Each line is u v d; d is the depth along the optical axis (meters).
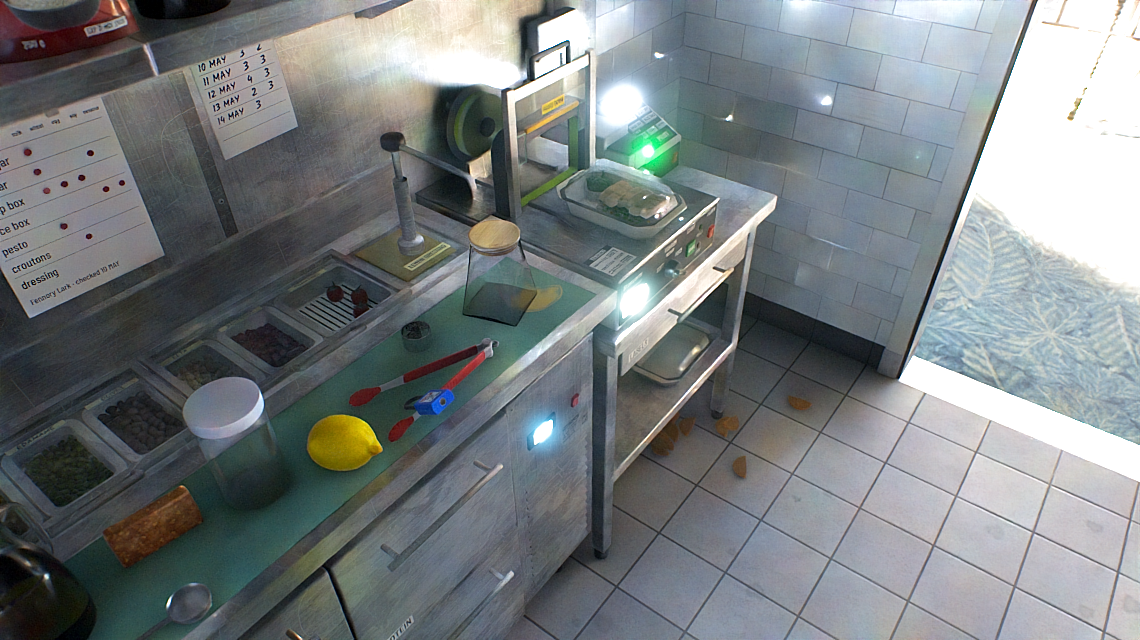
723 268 1.841
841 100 2.121
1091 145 3.748
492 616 1.536
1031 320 2.706
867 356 2.513
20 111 0.706
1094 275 2.912
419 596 1.267
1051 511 2.073
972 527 2.036
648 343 1.643
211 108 1.199
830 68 2.093
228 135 1.239
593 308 1.315
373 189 1.515
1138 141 3.777
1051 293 2.827
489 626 1.543
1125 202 3.326
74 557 0.940
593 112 1.621
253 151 1.290
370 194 1.514
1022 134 3.848
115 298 1.184
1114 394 2.417
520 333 1.265
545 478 1.508
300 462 1.055
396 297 1.302
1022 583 1.906
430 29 1.499
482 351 1.194
